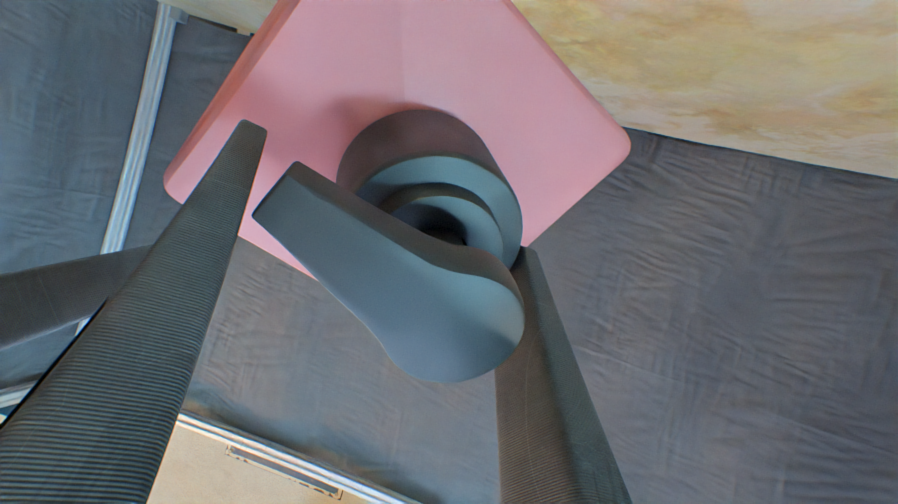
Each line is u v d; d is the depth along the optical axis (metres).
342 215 0.063
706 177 0.776
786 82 0.512
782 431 0.762
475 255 0.072
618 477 0.076
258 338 0.930
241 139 0.074
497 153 0.114
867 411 0.751
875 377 0.746
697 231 0.775
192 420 0.920
